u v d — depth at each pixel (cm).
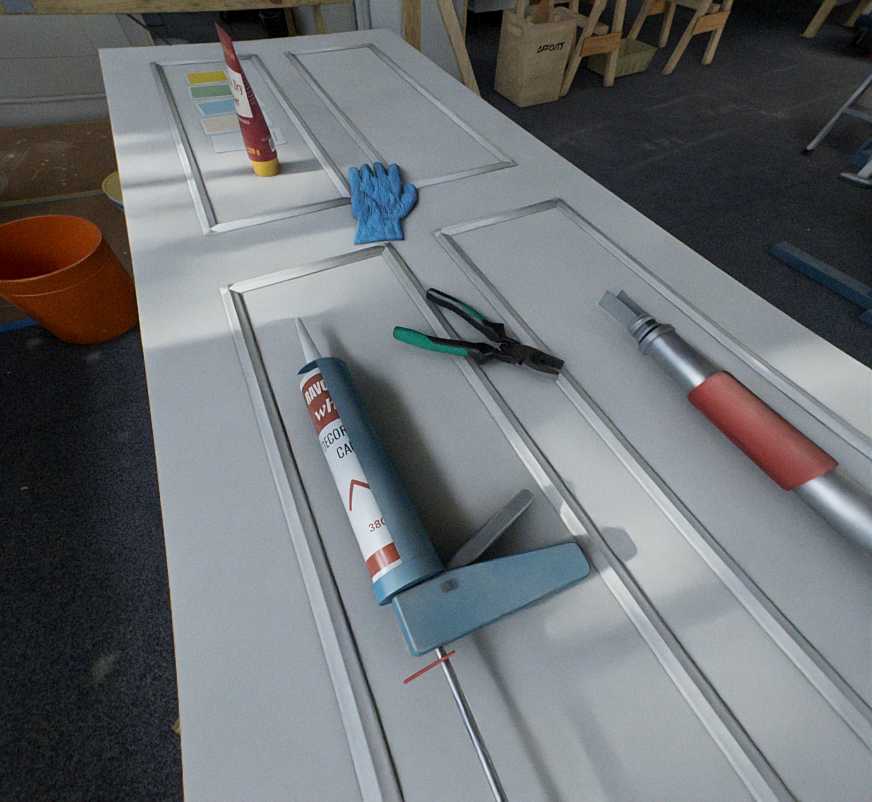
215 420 42.0
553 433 42.3
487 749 27.6
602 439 42.0
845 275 173.4
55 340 146.2
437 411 43.5
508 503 35.3
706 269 59.1
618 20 274.2
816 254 188.6
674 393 45.7
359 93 94.1
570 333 50.8
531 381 46.2
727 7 306.7
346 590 33.0
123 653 92.7
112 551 105.1
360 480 33.2
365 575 33.7
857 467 40.9
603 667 30.4
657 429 42.9
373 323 50.9
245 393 44.1
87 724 85.9
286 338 49.0
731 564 34.8
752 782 27.2
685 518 36.9
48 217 139.4
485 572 31.0
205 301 52.4
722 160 241.4
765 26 391.1
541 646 31.1
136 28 229.4
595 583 33.8
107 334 145.2
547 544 35.6
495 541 35.6
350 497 33.0
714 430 43.0
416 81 98.8
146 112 83.9
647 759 27.7
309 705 28.7
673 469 40.2
